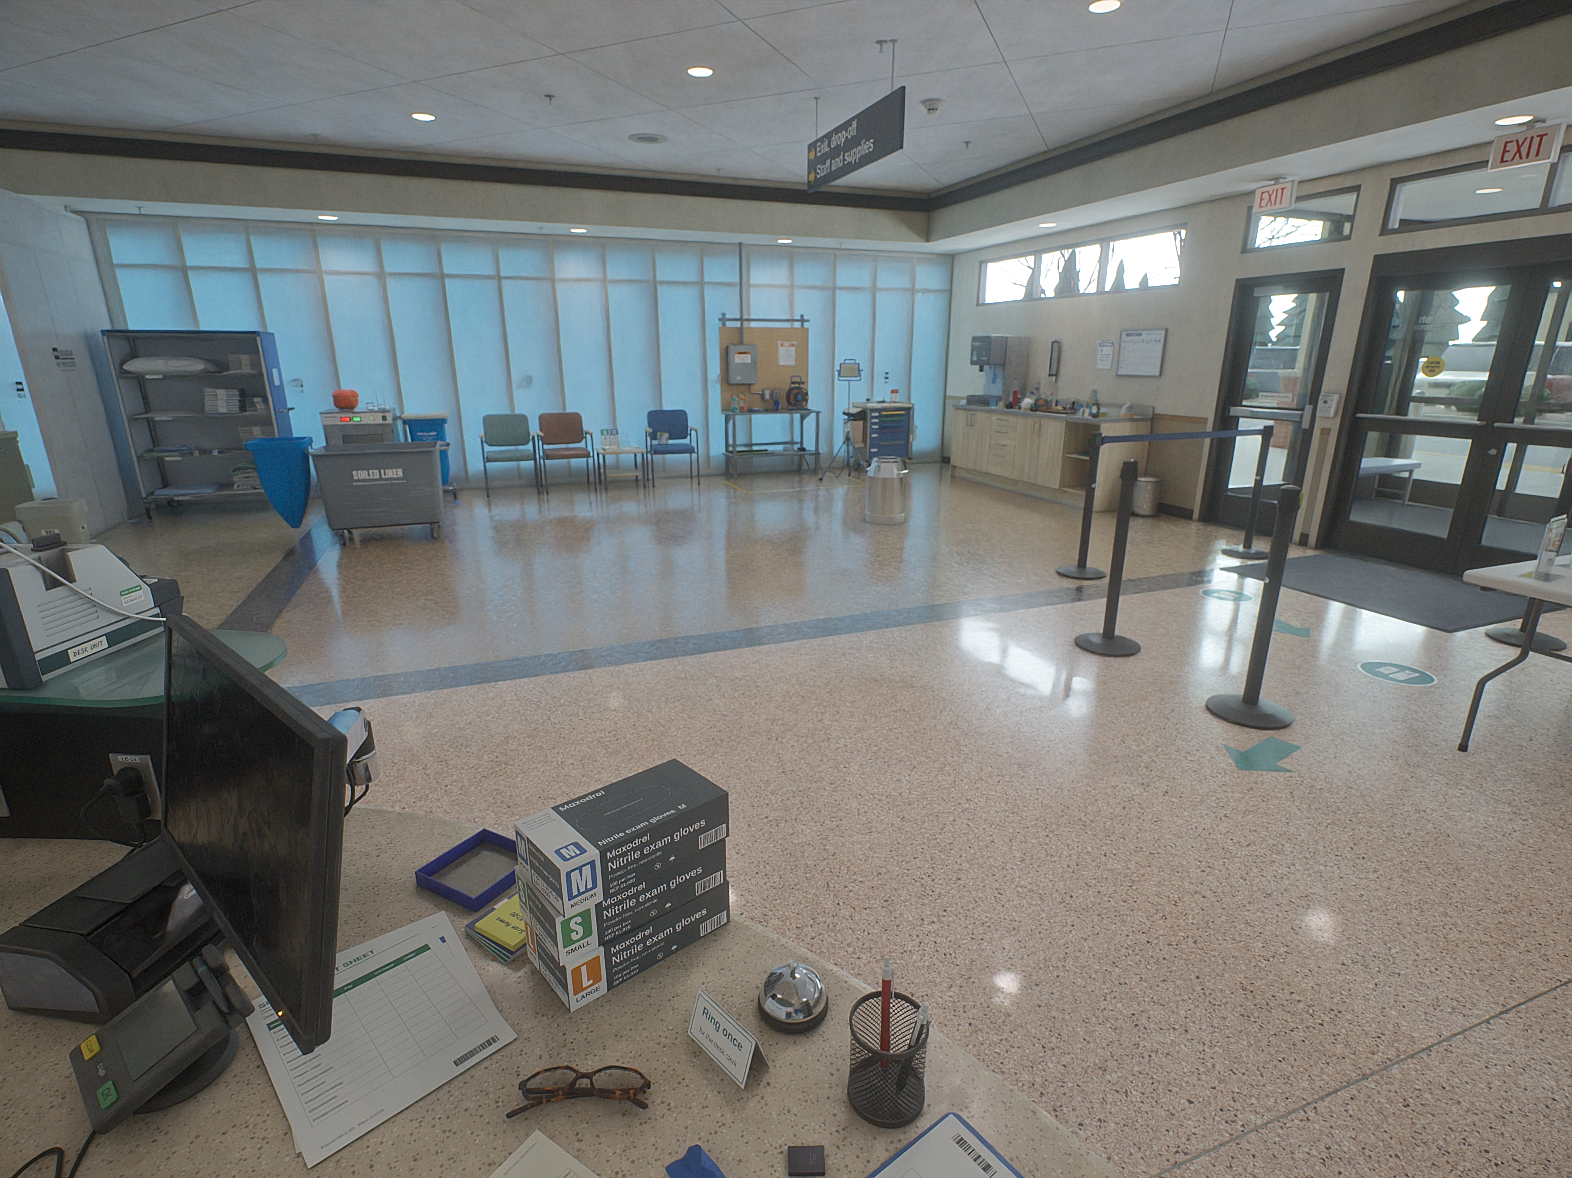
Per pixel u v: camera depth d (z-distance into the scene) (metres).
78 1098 0.829
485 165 7.638
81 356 6.954
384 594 5.160
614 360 9.368
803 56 5.041
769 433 10.321
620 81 5.497
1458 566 5.493
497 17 4.450
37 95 5.772
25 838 1.276
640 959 0.989
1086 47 4.901
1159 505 7.761
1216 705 3.450
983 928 2.153
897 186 8.962
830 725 3.330
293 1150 0.775
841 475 10.170
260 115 6.264
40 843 1.263
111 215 7.382
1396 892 2.293
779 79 5.463
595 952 0.939
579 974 0.931
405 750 3.126
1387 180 5.563
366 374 8.489
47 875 1.185
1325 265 6.026
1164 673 3.865
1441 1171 1.511
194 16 4.430
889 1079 0.846
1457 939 2.109
